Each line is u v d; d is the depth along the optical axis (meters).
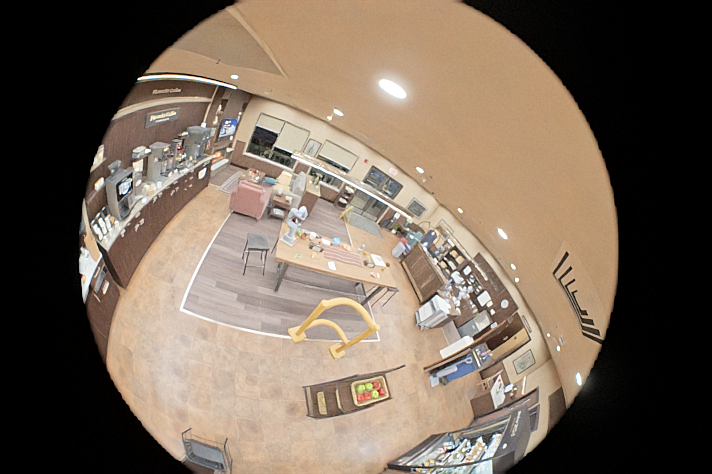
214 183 3.499
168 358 0.829
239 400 1.114
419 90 0.307
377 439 1.368
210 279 2.001
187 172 1.961
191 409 0.590
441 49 0.101
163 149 1.051
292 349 2.063
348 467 0.841
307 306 2.774
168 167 1.530
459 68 0.125
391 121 0.831
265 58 0.360
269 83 1.071
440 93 0.257
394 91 0.403
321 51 0.273
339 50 0.246
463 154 0.538
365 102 0.720
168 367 0.749
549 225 0.261
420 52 0.141
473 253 5.542
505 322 1.845
